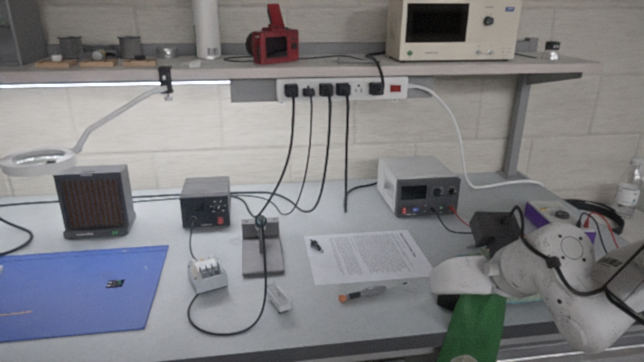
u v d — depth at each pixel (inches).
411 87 45.27
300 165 58.11
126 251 42.48
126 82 43.67
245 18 50.96
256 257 41.00
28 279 38.22
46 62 40.59
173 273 39.41
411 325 33.43
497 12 44.92
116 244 43.89
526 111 58.24
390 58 48.61
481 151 61.28
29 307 34.83
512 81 58.40
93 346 31.20
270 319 33.93
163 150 54.83
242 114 54.70
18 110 50.79
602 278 22.14
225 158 56.31
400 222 48.57
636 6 57.38
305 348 31.39
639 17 57.91
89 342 31.56
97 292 36.63
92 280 38.16
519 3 44.93
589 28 57.43
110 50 46.65
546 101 60.12
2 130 51.28
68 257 41.45
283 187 57.15
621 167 65.60
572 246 22.19
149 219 48.79
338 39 53.28
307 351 31.51
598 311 21.04
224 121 54.67
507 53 46.56
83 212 44.51
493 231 28.41
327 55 50.62
